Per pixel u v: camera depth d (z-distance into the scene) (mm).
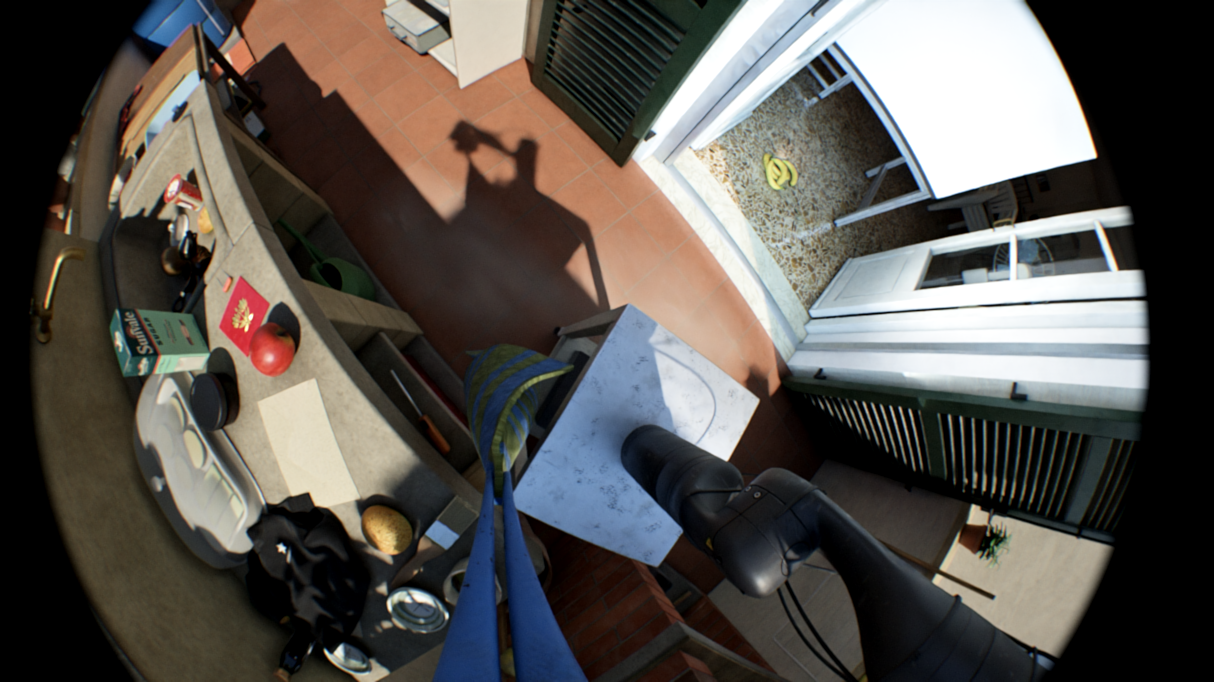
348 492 370
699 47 610
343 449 372
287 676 213
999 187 1303
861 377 1112
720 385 556
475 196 1213
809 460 1603
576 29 834
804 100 1615
